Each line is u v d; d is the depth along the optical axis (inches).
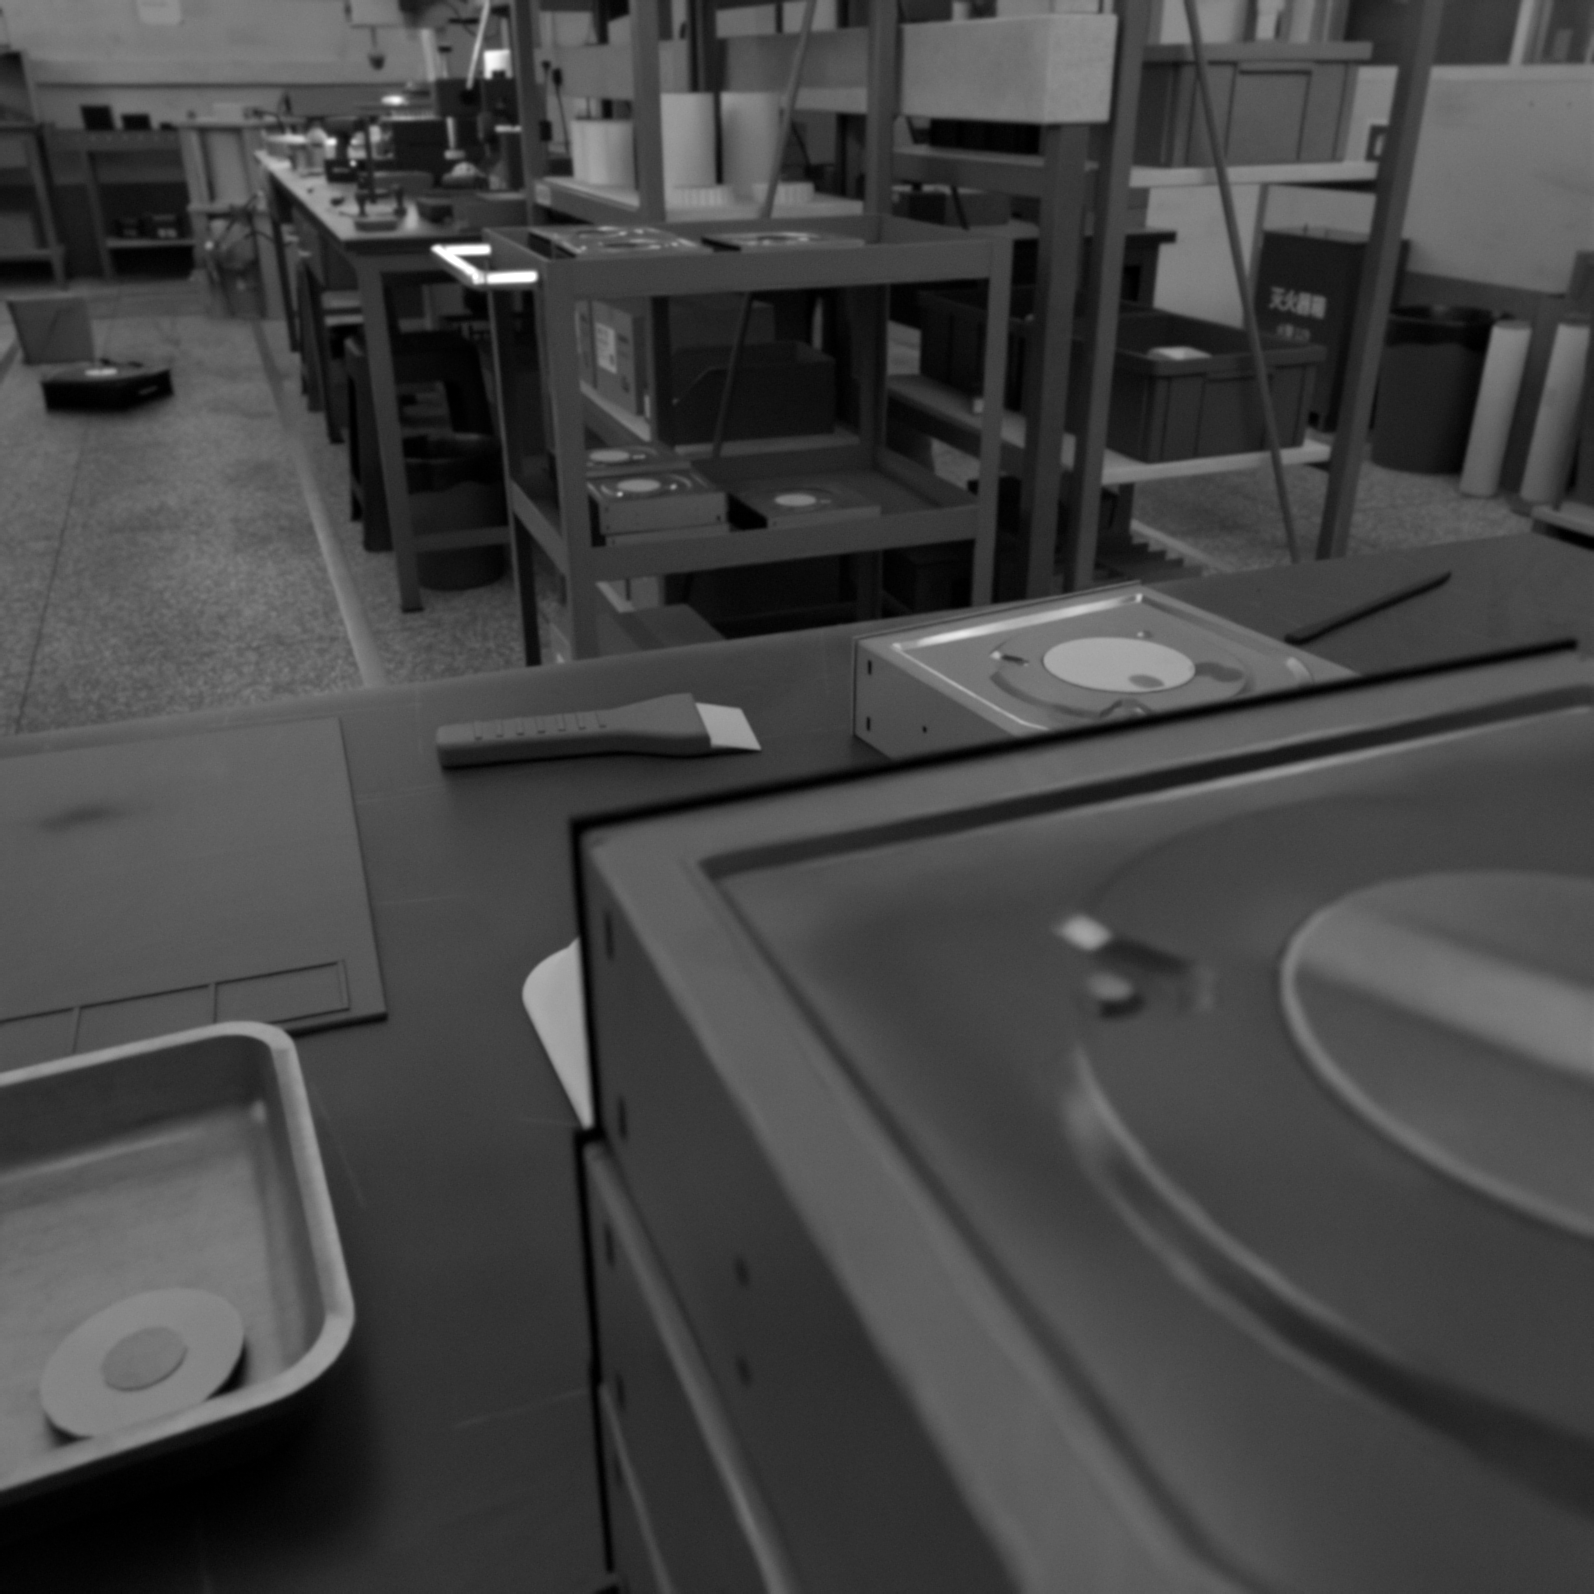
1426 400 160.64
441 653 115.04
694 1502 5.89
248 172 262.48
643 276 67.01
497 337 81.17
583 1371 11.86
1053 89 71.19
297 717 23.95
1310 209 190.34
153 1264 12.74
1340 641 26.94
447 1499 10.81
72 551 139.87
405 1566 10.33
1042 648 22.13
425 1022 16.23
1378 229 82.13
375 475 137.06
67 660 113.89
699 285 68.09
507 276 66.35
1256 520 148.14
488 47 220.27
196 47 319.74
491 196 115.99
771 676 25.50
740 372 92.16
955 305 102.47
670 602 93.36
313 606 125.30
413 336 141.96
